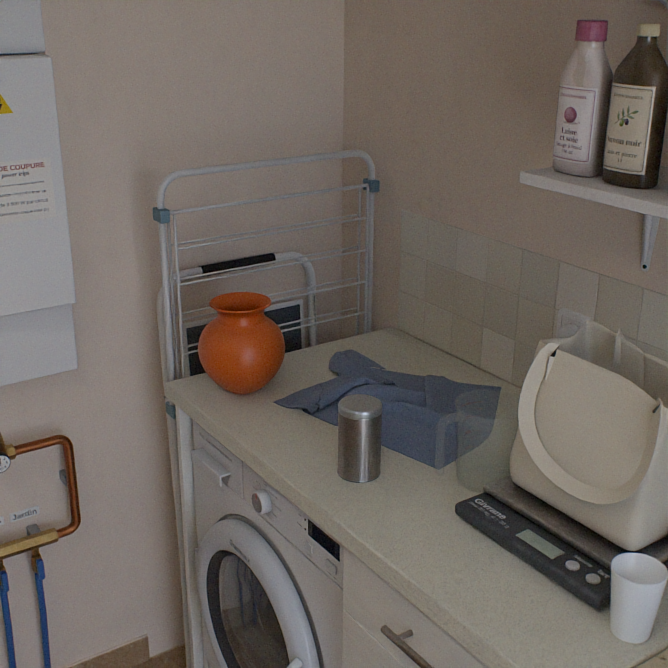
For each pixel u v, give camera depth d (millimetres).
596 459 1357
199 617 2232
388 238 2268
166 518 2394
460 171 2004
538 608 1293
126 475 2285
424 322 2209
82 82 1931
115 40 1943
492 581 1350
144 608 2443
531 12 1751
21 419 2084
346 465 1605
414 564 1387
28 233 1849
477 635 1242
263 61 2152
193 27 2031
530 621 1267
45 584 2250
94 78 1943
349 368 2028
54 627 2302
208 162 2151
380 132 2210
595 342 1514
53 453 2155
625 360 1471
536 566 1359
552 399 1419
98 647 2397
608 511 1345
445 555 1409
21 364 1979
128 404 2227
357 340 2230
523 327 1932
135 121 2021
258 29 2120
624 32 1589
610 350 1492
